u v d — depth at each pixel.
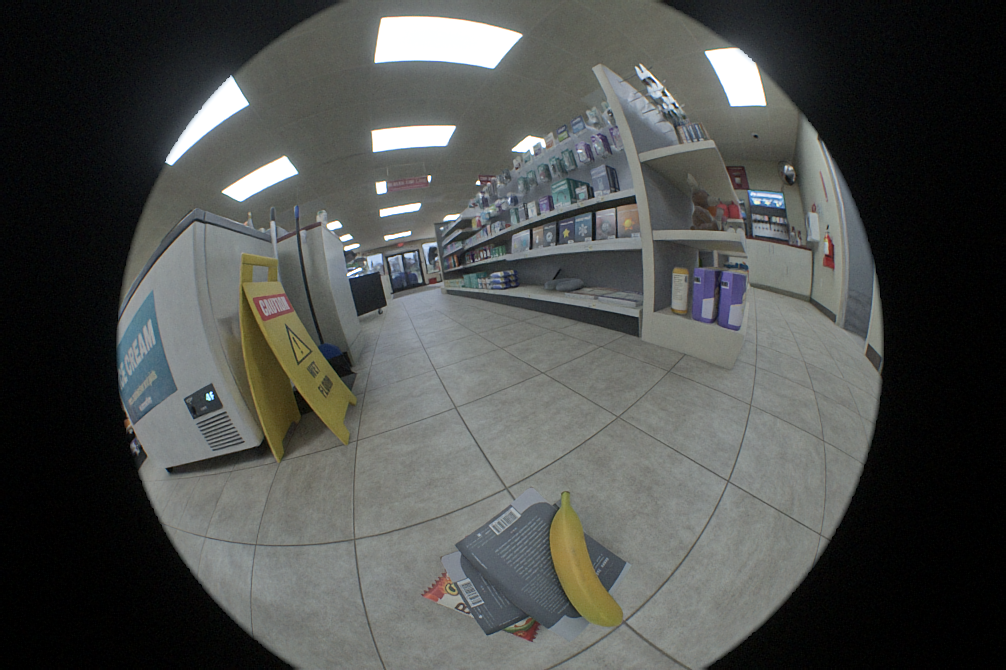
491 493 0.343
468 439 0.491
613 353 0.787
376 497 0.331
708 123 0.883
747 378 0.413
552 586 0.117
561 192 1.084
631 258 1.112
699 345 0.598
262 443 0.401
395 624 0.097
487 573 0.128
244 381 0.355
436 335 1.386
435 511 0.310
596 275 1.412
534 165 1.473
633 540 0.198
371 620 0.091
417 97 1.185
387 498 0.332
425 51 0.520
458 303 2.575
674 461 0.303
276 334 0.372
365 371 0.980
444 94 1.246
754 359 0.478
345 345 1.025
